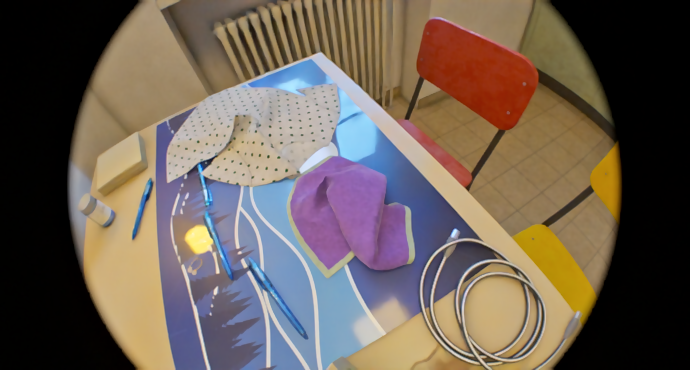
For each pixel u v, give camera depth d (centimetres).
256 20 84.4
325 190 37.1
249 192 42.0
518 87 51.3
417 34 124.9
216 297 32.3
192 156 48.8
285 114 51.3
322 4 98.2
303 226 35.7
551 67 145.4
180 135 53.6
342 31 103.5
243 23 82.9
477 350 25.0
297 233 36.1
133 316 31.5
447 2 108.8
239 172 44.6
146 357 28.0
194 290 33.1
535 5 130.8
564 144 130.4
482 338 26.2
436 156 79.1
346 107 52.0
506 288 28.9
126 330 30.2
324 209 35.7
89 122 60.4
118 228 41.2
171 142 52.5
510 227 107.6
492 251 31.8
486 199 117.3
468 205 36.1
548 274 54.3
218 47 96.5
